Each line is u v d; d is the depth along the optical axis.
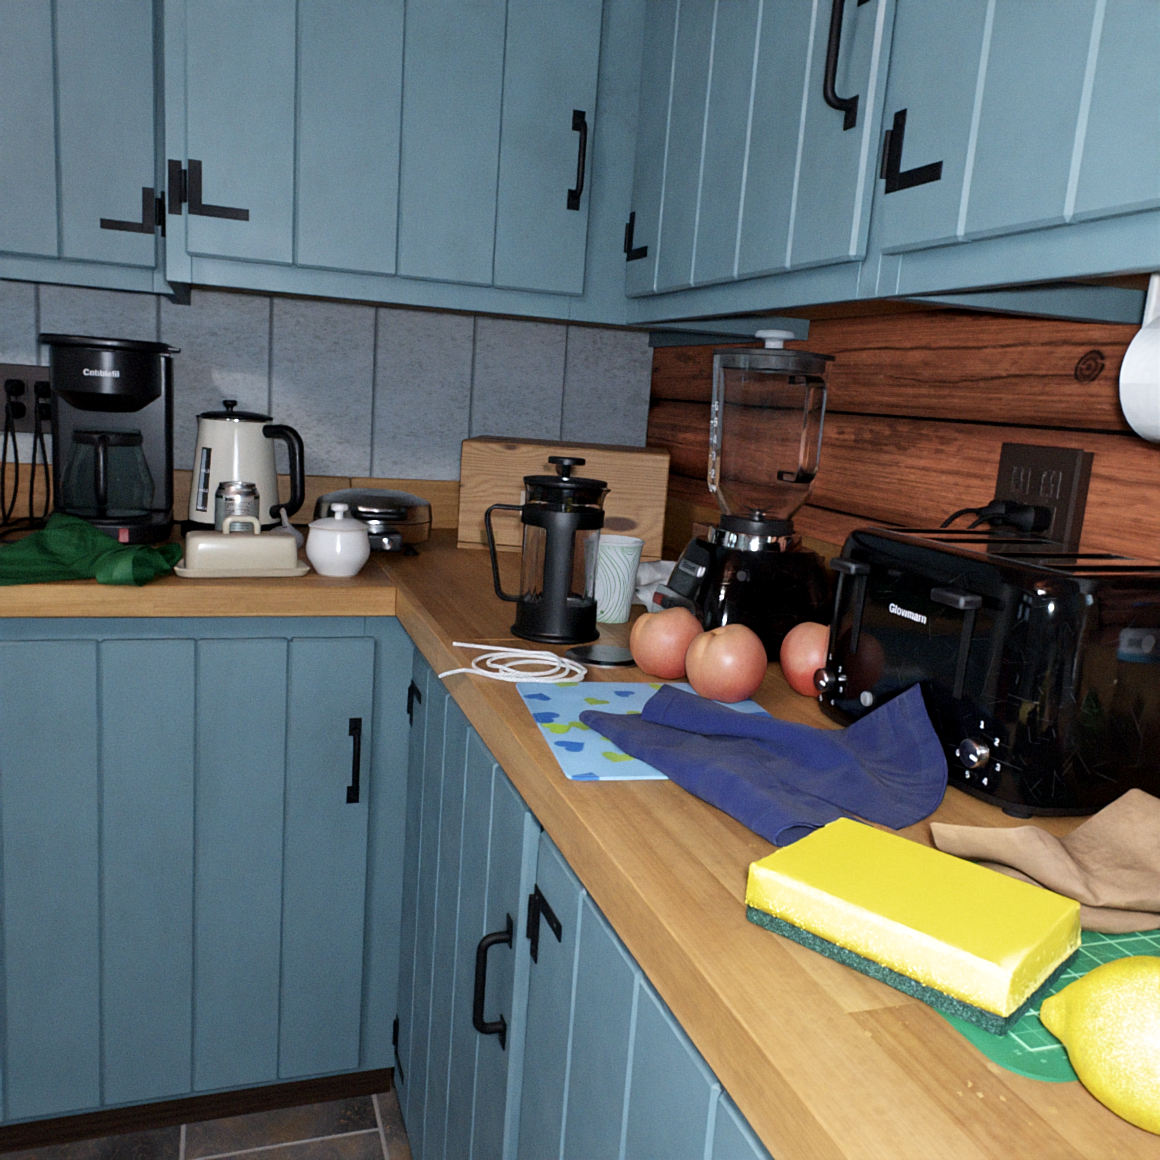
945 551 0.868
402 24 1.402
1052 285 1.018
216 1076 1.602
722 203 1.231
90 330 1.904
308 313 2.018
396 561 1.737
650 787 0.811
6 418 1.788
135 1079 1.563
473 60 1.439
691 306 1.359
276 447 2.046
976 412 1.319
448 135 1.448
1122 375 0.816
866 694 0.938
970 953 0.521
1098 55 0.707
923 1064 0.491
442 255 1.476
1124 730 0.796
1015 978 0.512
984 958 0.517
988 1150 0.437
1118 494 1.099
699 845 0.712
